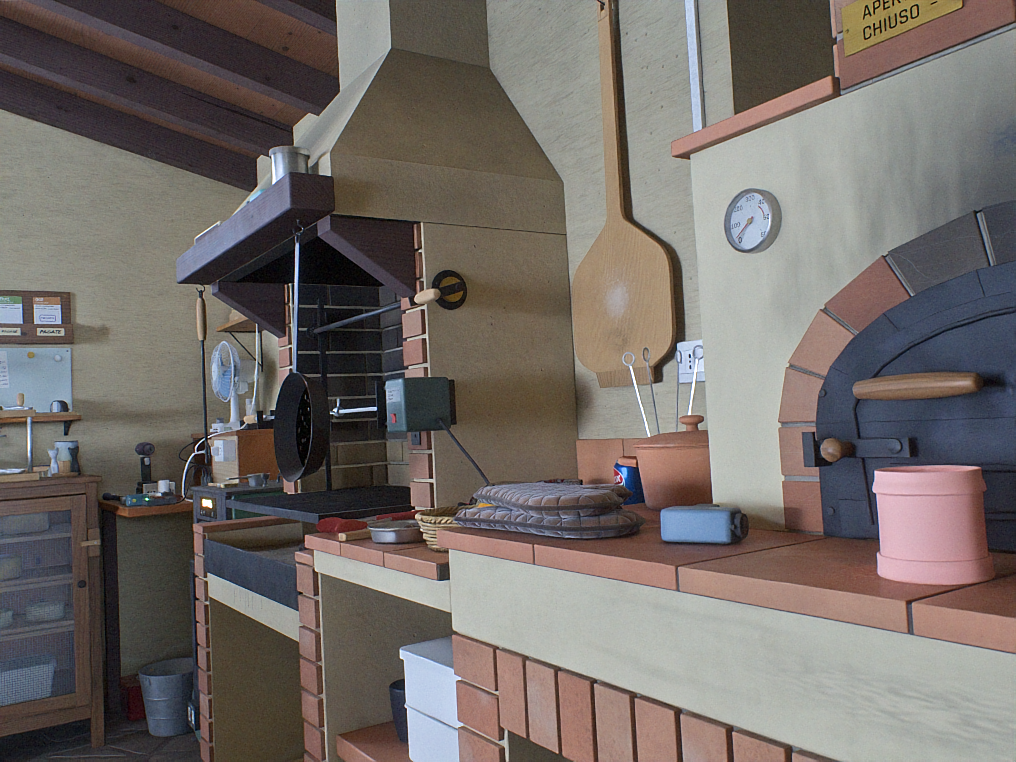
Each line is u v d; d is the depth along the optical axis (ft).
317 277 9.048
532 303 6.882
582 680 3.398
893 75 3.115
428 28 7.716
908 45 3.039
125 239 12.852
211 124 11.687
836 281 3.327
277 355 13.021
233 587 7.406
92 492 10.702
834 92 3.273
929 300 2.983
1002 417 2.763
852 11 3.210
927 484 2.405
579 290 6.790
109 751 10.379
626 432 6.562
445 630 6.256
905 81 3.081
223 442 11.147
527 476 6.737
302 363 8.694
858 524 3.196
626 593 3.184
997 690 2.082
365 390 9.046
